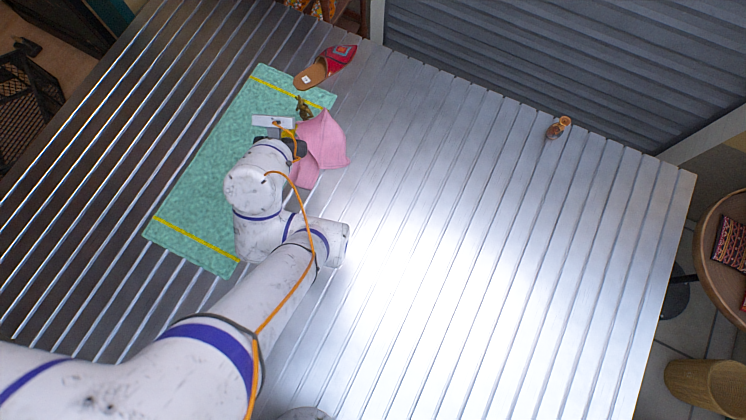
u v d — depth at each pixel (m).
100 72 1.272
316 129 1.193
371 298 1.070
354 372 1.027
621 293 1.084
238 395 0.329
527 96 2.038
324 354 1.028
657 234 1.127
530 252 1.109
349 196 1.155
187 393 0.283
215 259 1.094
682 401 1.710
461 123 1.226
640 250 1.113
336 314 1.069
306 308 1.061
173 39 1.317
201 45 1.305
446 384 1.020
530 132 1.219
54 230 1.120
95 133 1.209
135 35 1.314
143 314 1.055
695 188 1.735
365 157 1.191
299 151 0.902
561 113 2.031
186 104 1.240
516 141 1.209
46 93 1.942
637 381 1.014
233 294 0.457
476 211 1.143
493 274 1.091
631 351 1.035
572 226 1.132
